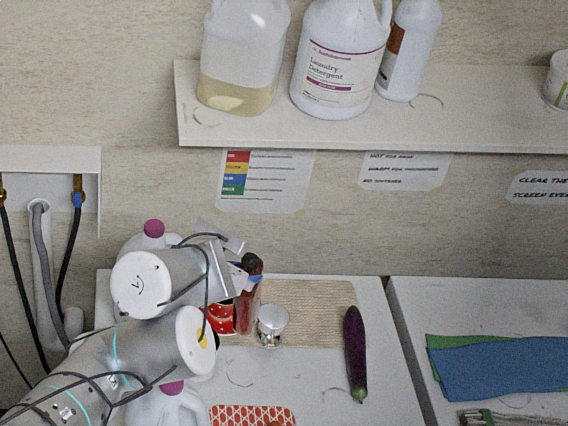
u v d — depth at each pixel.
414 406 1.640
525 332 1.777
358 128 1.496
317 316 1.807
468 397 1.642
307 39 1.446
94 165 1.792
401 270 2.088
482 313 1.817
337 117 1.496
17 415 0.941
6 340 2.365
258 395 1.661
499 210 1.929
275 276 1.902
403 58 1.488
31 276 2.164
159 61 1.678
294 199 1.930
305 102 1.509
